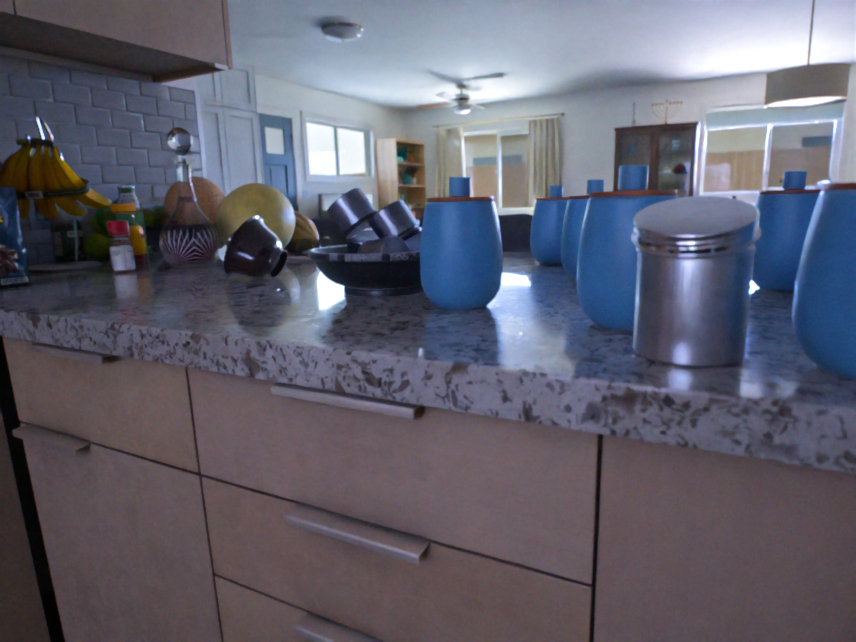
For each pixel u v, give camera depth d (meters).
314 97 6.555
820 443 0.329
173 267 1.258
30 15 1.095
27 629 0.914
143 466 0.704
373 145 7.691
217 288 0.894
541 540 0.458
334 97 6.885
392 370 0.464
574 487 0.434
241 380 0.587
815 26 4.550
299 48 4.863
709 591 0.401
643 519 0.414
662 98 6.762
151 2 1.324
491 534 0.479
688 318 0.400
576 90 7.061
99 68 1.546
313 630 0.587
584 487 0.431
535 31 4.567
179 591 0.725
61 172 1.221
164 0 1.354
